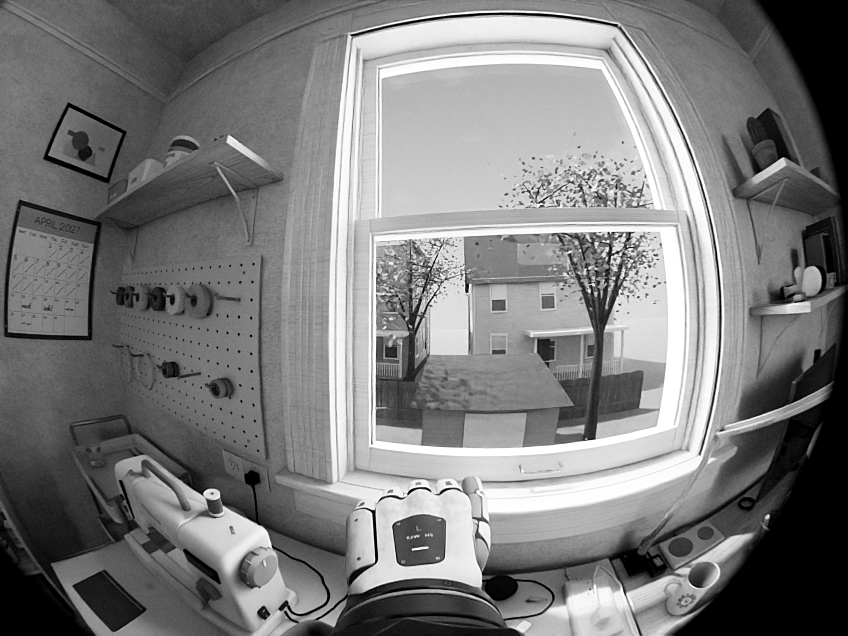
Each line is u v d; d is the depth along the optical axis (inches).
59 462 15.06
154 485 11.12
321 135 23.37
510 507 13.82
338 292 21.74
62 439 17.47
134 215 29.59
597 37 18.43
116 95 28.19
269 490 20.89
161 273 28.67
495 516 13.52
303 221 22.54
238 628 5.30
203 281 25.53
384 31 24.56
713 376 10.32
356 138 25.24
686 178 14.09
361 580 2.75
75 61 16.99
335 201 22.14
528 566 12.64
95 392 26.49
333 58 24.90
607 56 19.69
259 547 9.28
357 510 5.08
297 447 20.16
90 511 15.79
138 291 27.53
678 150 14.27
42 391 16.81
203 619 5.36
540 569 12.11
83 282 27.17
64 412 19.65
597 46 19.79
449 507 4.72
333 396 20.18
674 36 12.29
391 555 3.38
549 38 21.49
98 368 28.15
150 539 10.12
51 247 21.32
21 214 15.43
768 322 7.28
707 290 12.54
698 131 11.94
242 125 28.64
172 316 26.86
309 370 20.58
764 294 8.02
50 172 19.60
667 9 11.86
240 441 21.79
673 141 14.64
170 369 23.97
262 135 27.03
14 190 13.58
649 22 13.74
